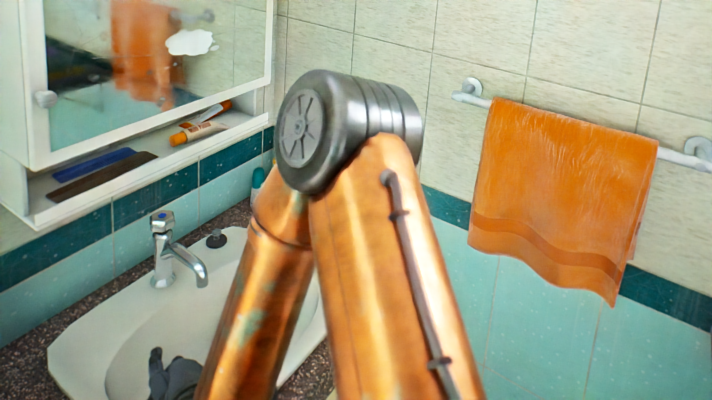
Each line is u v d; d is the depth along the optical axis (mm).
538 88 948
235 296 417
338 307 316
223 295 1039
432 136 1080
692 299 857
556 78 928
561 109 930
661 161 854
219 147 1175
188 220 1130
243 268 421
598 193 833
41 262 861
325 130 362
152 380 551
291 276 404
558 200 854
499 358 1066
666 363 892
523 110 888
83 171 845
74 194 783
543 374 1018
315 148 361
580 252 855
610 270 845
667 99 837
